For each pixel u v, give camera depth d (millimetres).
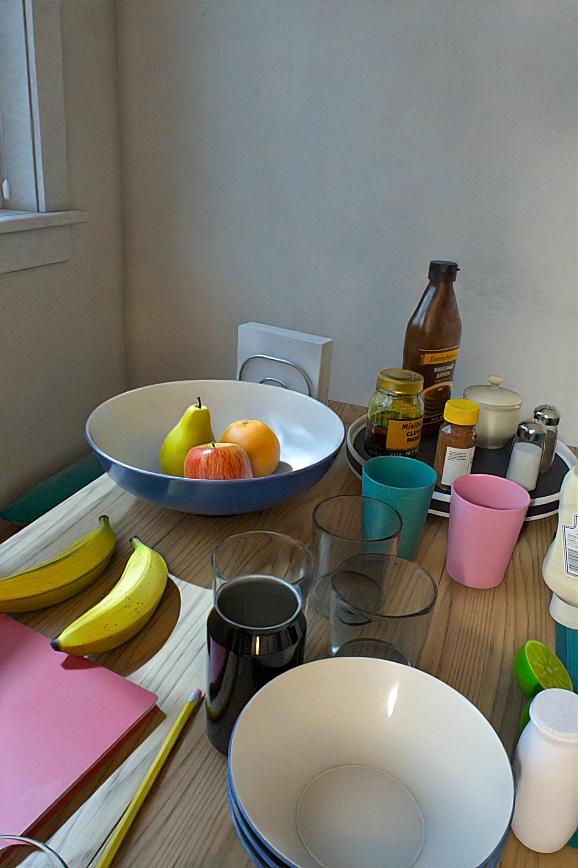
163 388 854
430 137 1145
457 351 893
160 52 1257
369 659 430
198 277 1398
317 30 1146
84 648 510
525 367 1227
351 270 1278
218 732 442
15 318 1177
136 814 407
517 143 1101
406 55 1112
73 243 1282
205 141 1288
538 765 373
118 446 777
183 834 401
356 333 1320
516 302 1192
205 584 632
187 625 577
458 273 1210
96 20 1212
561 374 1208
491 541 622
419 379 814
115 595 553
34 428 1283
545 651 529
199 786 432
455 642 579
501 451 894
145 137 1329
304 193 1257
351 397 1372
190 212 1352
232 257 1355
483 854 314
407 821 383
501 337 1223
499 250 1171
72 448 1409
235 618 471
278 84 1202
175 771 442
